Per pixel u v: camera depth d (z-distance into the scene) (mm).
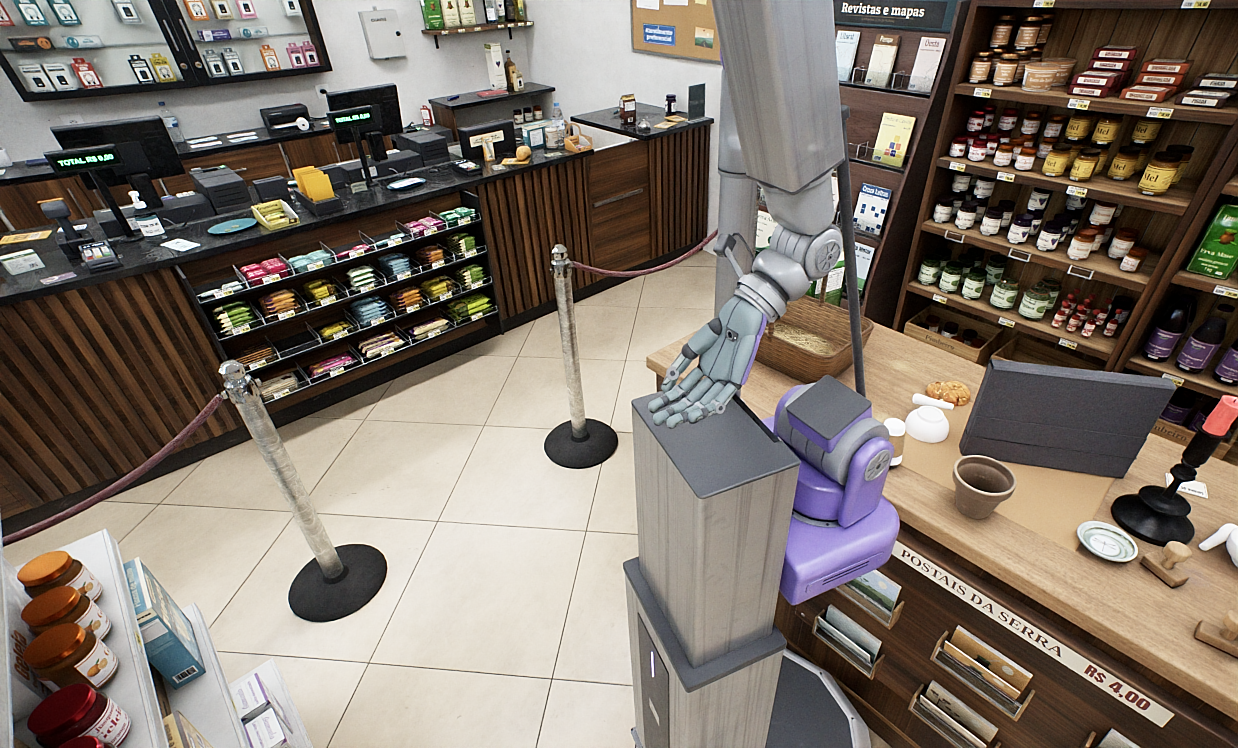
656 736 1291
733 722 1103
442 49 4671
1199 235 2205
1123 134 2452
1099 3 2088
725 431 853
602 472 2672
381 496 2580
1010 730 1327
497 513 2492
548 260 3576
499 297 3455
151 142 2501
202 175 2767
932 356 1763
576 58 4702
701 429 857
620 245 3938
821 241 691
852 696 1780
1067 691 1178
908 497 1326
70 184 3366
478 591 2192
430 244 3069
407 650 2013
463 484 2629
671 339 3537
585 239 3695
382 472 2698
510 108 5220
